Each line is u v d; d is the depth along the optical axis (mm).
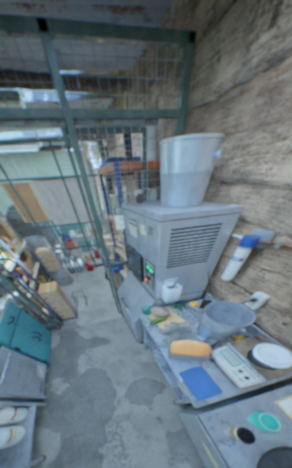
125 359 1811
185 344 802
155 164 1077
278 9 476
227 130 726
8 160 2874
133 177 1748
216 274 1146
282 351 711
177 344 810
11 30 565
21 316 1576
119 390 1545
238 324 937
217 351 841
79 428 1322
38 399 1406
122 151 1800
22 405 1178
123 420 1349
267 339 802
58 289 1992
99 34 609
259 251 795
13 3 650
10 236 2497
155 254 865
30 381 1327
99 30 603
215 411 684
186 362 873
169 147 603
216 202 845
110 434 1279
